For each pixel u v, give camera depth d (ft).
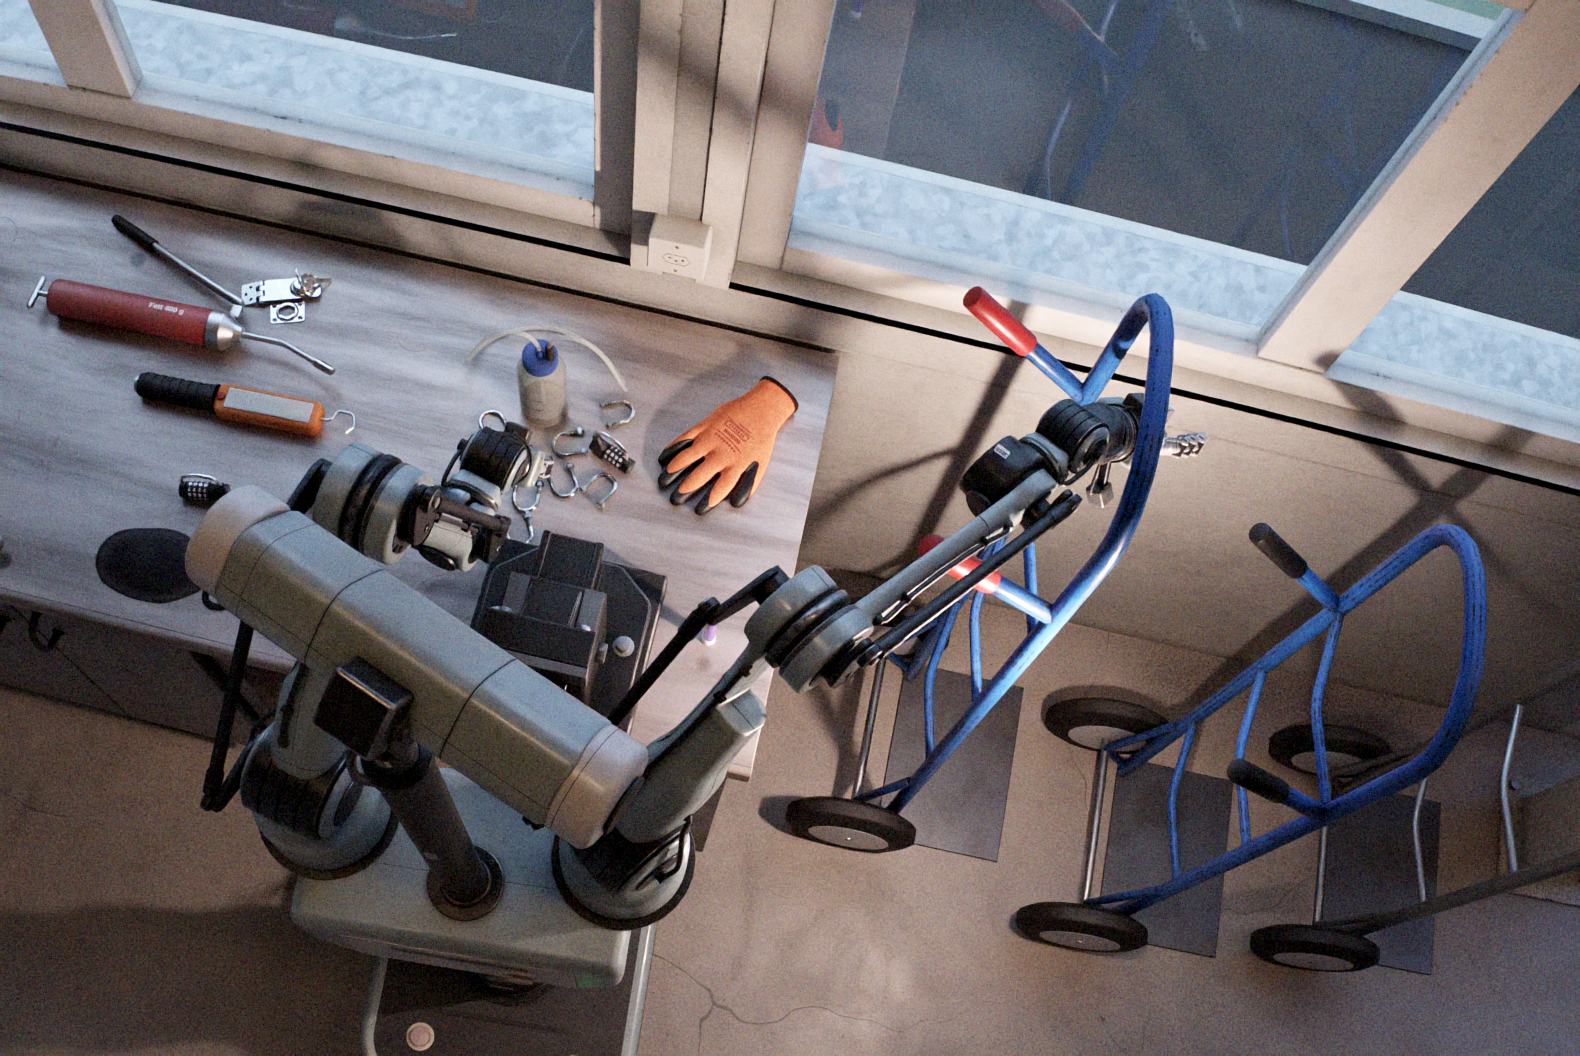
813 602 4.735
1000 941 9.726
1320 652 10.202
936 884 9.821
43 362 7.322
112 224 7.650
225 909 9.256
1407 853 10.221
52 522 7.024
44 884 9.173
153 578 6.978
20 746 9.473
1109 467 5.870
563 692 3.588
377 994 8.434
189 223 7.700
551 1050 8.427
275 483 7.225
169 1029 8.947
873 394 8.206
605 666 6.828
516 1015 8.477
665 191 6.847
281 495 7.205
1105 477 5.888
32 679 8.996
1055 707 9.809
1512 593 8.806
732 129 6.341
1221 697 8.479
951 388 7.978
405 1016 8.404
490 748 3.422
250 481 7.214
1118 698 10.439
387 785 3.872
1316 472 7.991
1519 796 10.447
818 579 4.775
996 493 5.363
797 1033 9.373
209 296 7.557
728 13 5.696
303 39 7.812
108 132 7.477
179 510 7.119
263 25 7.820
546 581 6.377
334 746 5.173
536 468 6.403
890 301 7.594
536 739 3.403
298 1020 9.061
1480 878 10.229
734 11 5.680
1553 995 9.967
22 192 7.664
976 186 7.916
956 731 7.688
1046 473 5.413
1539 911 10.183
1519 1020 9.877
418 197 7.524
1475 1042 9.791
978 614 7.574
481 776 3.449
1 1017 8.843
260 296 7.559
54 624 7.571
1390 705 10.643
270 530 3.539
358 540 4.798
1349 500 8.193
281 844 5.492
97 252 7.581
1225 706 10.503
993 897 9.829
